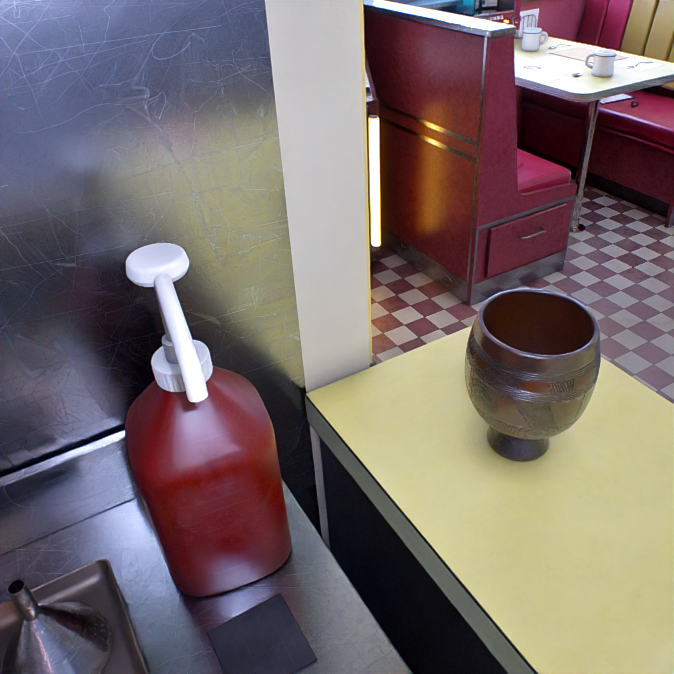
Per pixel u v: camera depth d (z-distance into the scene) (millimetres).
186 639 559
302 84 571
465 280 2547
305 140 601
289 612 572
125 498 687
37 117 475
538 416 577
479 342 586
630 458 654
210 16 502
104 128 504
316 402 749
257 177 595
